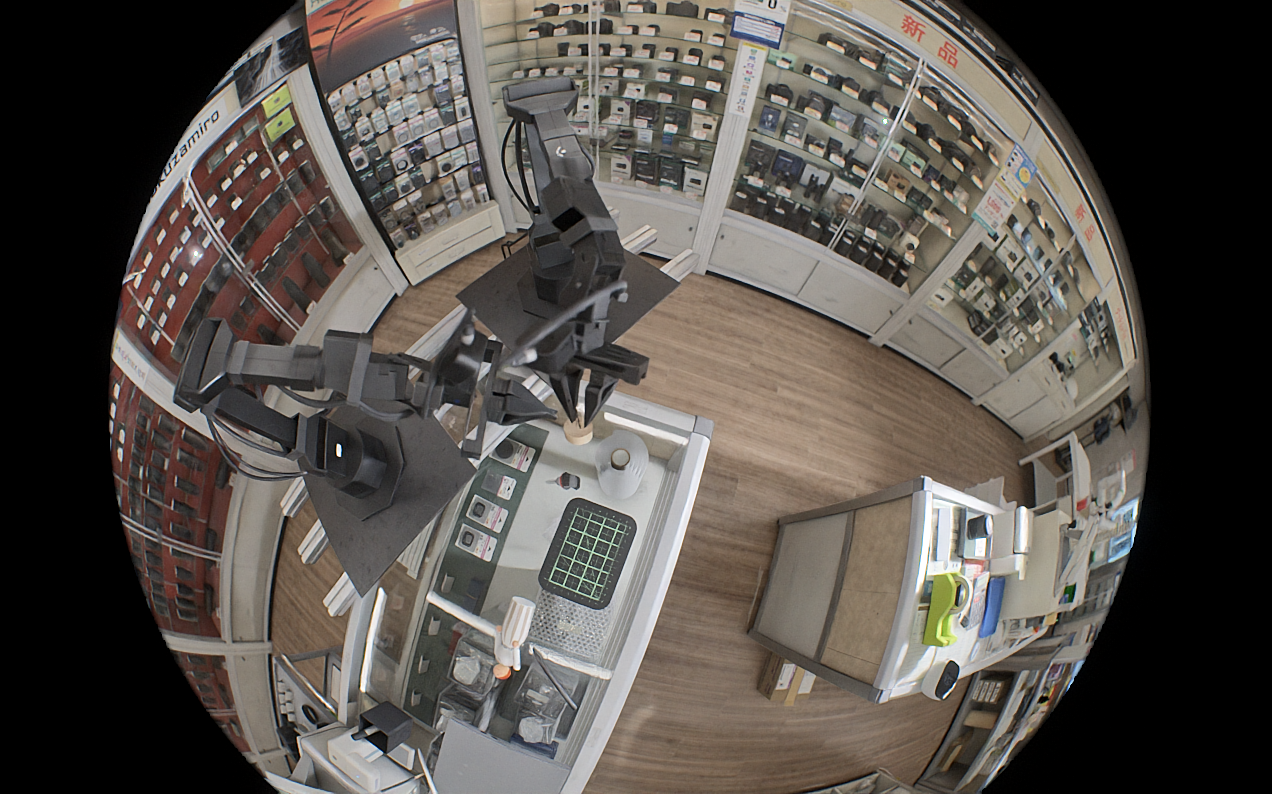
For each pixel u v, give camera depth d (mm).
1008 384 1393
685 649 1182
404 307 1852
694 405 1658
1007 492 1471
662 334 1822
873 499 788
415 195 1387
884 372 1833
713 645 1190
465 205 1768
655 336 1814
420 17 471
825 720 953
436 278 1960
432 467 521
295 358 224
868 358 1868
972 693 675
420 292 1907
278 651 763
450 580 730
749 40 660
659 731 992
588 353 361
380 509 471
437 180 1480
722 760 896
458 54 824
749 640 1196
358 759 158
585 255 325
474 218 1772
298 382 227
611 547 530
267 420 264
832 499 1480
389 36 469
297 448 313
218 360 137
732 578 1322
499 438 584
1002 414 1681
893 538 645
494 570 768
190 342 105
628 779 845
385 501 478
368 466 453
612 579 508
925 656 407
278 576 1025
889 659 429
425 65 739
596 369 378
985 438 1677
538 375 605
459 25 668
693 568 1340
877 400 1738
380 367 297
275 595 957
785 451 1579
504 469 884
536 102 291
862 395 1745
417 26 517
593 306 353
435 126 1101
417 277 1834
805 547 1097
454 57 826
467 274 1973
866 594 650
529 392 395
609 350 386
